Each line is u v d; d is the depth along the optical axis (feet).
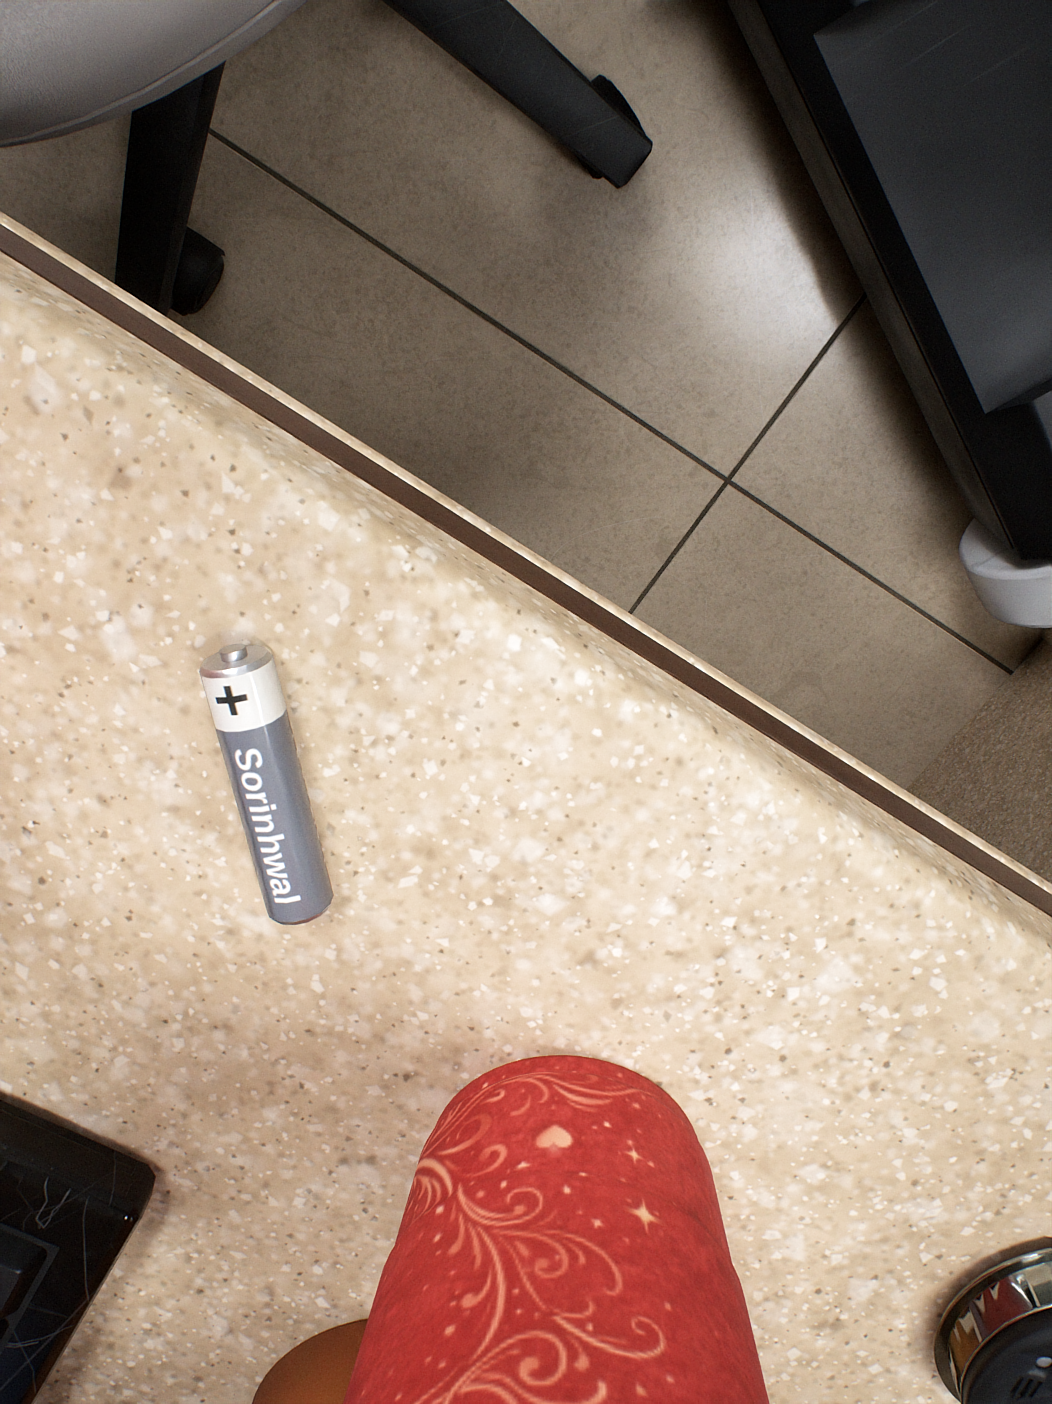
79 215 2.913
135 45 1.210
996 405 2.371
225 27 1.239
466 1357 0.473
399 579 0.556
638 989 0.642
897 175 2.211
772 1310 0.735
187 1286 0.754
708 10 2.664
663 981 0.639
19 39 1.186
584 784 0.593
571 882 0.617
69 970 0.657
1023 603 2.652
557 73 2.402
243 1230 0.731
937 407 2.546
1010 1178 0.682
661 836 0.603
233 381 0.614
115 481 0.542
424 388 3.040
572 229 2.867
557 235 2.874
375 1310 0.551
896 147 2.192
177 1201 0.724
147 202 2.534
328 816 0.608
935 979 0.629
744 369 2.979
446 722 0.583
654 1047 0.657
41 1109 0.700
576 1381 0.456
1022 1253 0.705
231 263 2.940
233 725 0.551
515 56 2.376
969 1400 0.689
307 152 2.828
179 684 0.582
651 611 3.253
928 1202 0.693
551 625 0.580
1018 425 2.346
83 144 2.847
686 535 3.165
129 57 1.220
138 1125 0.701
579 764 0.588
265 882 0.588
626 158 2.499
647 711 0.581
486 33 2.351
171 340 0.609
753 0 2.196
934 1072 0.654
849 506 3.106
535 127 2.780
